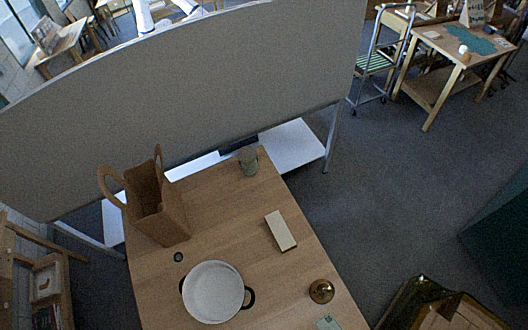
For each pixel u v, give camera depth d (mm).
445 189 1831
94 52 3476
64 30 2849
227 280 762
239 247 828
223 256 813
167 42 702
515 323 1115
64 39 2553
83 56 3359
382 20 2100
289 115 1246
